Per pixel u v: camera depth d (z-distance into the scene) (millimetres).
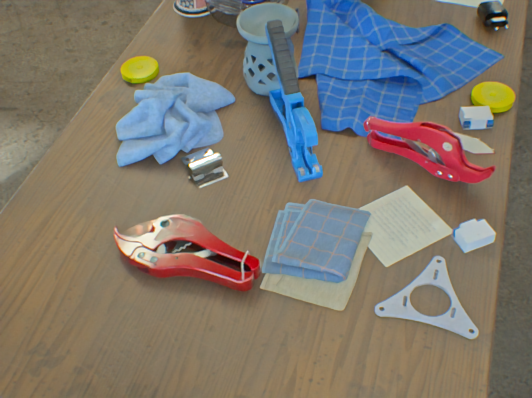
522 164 2310
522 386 1756
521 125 2446
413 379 759
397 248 887
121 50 2938
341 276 841
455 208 930
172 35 1270
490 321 804
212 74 1178
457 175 943
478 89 1083
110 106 1133
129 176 1014
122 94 1154
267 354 792
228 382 770
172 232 898
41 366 800
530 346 1833
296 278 859
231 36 1255
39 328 837
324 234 889
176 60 1213
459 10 1268
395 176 979
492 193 945
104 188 999
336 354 786
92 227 947
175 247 892
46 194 998
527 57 2723
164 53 1231
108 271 892
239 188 982
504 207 926
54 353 811
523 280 1983
